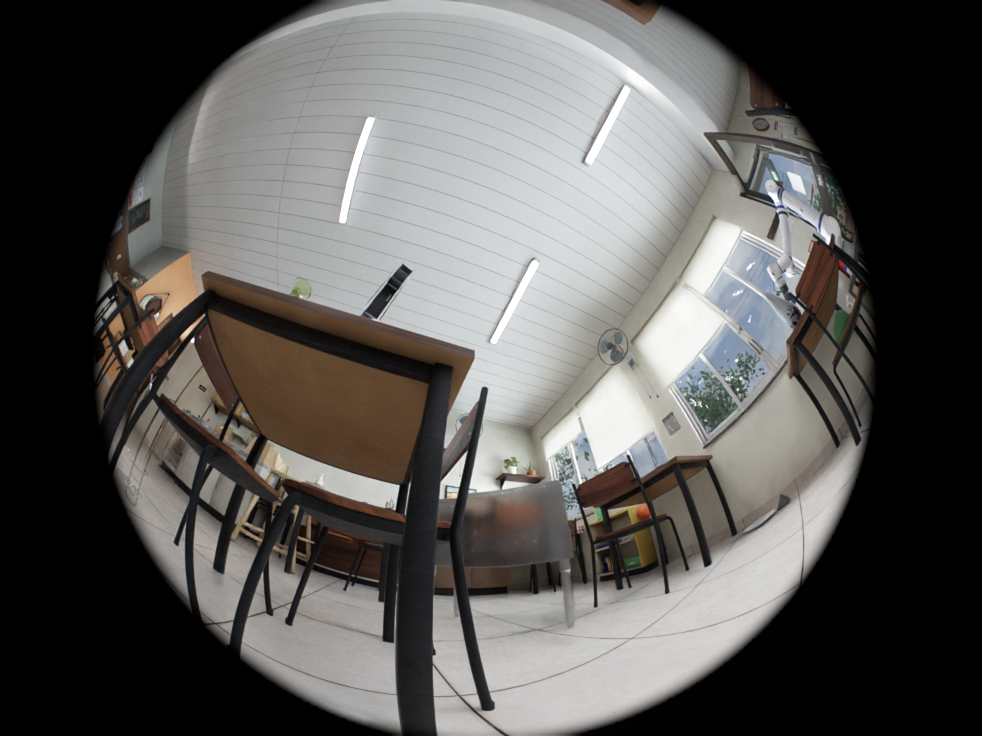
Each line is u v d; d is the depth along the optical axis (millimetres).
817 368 281
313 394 488
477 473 3255
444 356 468
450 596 1500
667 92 772
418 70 1025
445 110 1372
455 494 2853
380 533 370
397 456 673
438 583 1580
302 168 1508
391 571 551
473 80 1159
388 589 491
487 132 1542
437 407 390
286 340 383
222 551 233
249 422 1954
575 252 2312
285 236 1968
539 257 2361
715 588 225
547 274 2484
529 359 3261
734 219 1238
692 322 1772
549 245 2274
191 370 1838
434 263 2386
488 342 3065
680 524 1219
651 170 1617
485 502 1047
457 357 470
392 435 590
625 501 1326
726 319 1435
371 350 439
